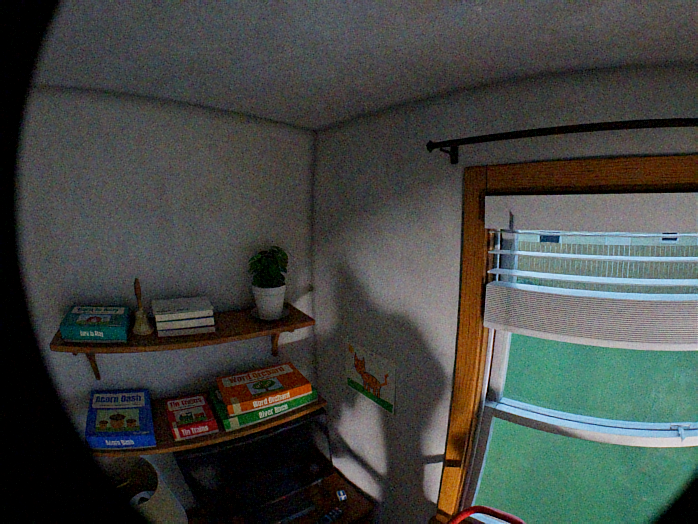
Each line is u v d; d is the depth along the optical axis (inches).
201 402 25.46
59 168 15.13
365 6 16.02
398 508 31.27
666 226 14.06
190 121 31.46
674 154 14.69
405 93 31.17
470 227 27.09
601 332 17.23
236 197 37.58
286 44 20.19
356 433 38.62
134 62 16.92
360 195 39.32
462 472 25.08
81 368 14.35
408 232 33.17
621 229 16.68
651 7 9.91
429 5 15.72
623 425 16.62
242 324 31.82
